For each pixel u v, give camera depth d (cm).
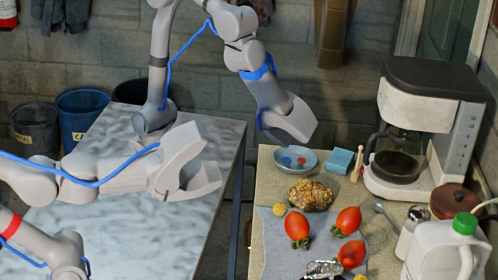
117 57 296.0
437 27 226.2
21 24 288.7
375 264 132.1
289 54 290.3
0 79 306.0
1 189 286.1
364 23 279.2
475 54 159.5
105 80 303.2
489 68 152.9
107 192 99.7
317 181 152.4
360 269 130.2
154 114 152.4
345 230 136.8
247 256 261.7
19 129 289.1
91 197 99.6
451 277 110.7
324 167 163.8
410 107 137.7
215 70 297.1
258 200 149.3
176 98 306.7
